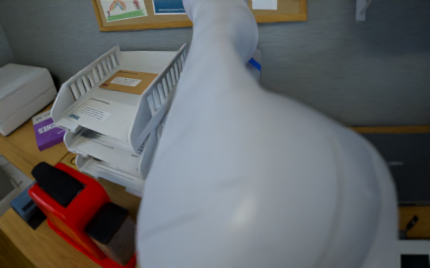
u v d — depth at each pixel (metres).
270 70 0.574
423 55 0.310
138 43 0.789
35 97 0.994
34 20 1.088
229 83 0.081
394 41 0.355
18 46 1.296
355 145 0.056
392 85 0.380
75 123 0.544
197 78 0.108
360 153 0.053
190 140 0.074
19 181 0.968
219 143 0.060
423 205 0.175
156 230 0.059
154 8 0.687
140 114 0.445
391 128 0.380
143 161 0.452
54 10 0.969
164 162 0.083
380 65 0.391
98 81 0.706
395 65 0.365
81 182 0.371
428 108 0.318
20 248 0.390
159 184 0.076
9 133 0.873
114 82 0.698
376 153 0.057
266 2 0.508
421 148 0.265
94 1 0.798
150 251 0.056
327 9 0.438
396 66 0.364
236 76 0.083
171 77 0.564
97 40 0.893
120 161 0.505
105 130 0.492
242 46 0.157
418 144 0.279
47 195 0.349
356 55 0.425
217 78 0.090
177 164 0.071
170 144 0.089
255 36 0.191
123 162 0.500
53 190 0.349
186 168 0.065
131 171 0.468
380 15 0.363
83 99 0.650
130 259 0.328
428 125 0.308
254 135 0.055
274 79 0.576
